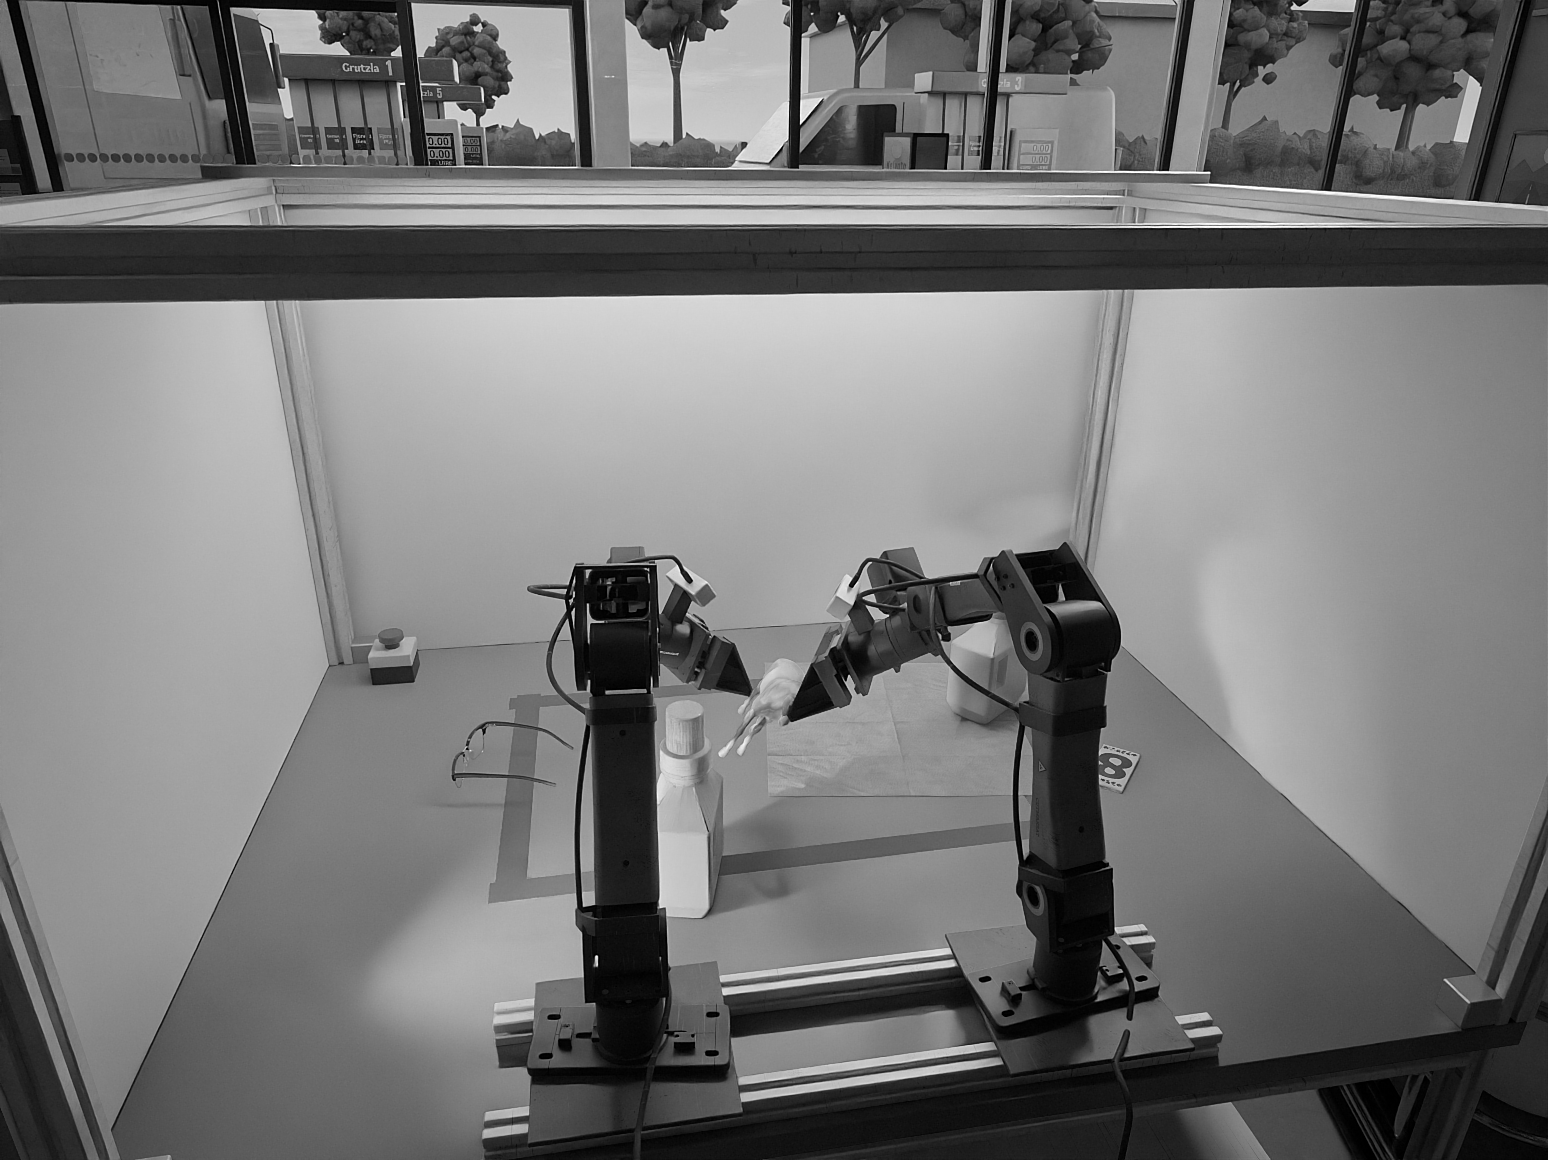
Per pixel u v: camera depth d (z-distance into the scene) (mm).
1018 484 1912
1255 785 1471
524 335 1657
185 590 1182
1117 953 1058
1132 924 1205
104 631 984
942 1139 1004
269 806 1400
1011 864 1303
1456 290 1113
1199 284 698
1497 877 1105
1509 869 1089
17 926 745
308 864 1289
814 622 1950
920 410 1823
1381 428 1230
